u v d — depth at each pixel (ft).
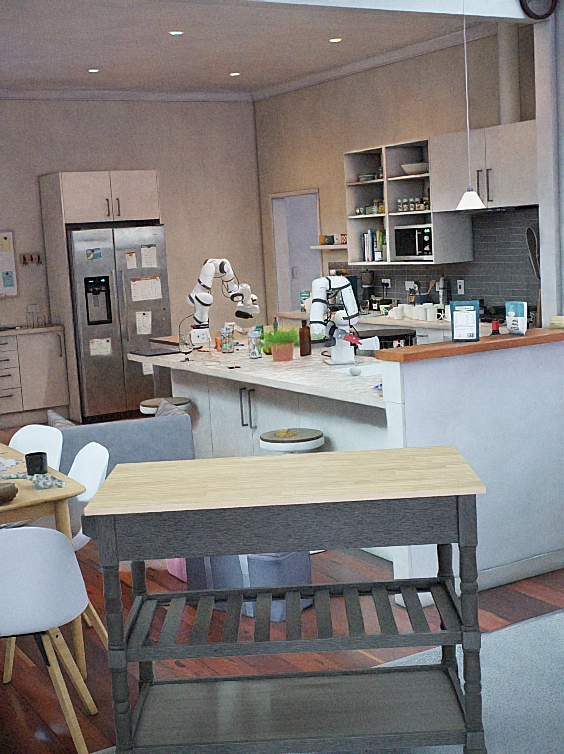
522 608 14.918
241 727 10.617
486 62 26.652
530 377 15.901
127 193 32.742
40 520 14.868
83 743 11.024
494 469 15.694
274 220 36.642
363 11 20.445
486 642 13.792
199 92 35.537
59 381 32.967
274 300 37.215
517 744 11.069
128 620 10.862
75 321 32.198
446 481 9.980
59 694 11.125
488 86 26.689
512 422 15.795
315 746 10.201
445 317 27.797
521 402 15.852
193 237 36.137
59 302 32.950
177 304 36.045
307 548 9.908
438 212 27.202
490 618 14.614
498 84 26.374
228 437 21.933
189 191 35.923
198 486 10.371
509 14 21.901
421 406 14.917
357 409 17.674
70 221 31.911
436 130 28.621
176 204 35.725
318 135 33.605
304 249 38.371
